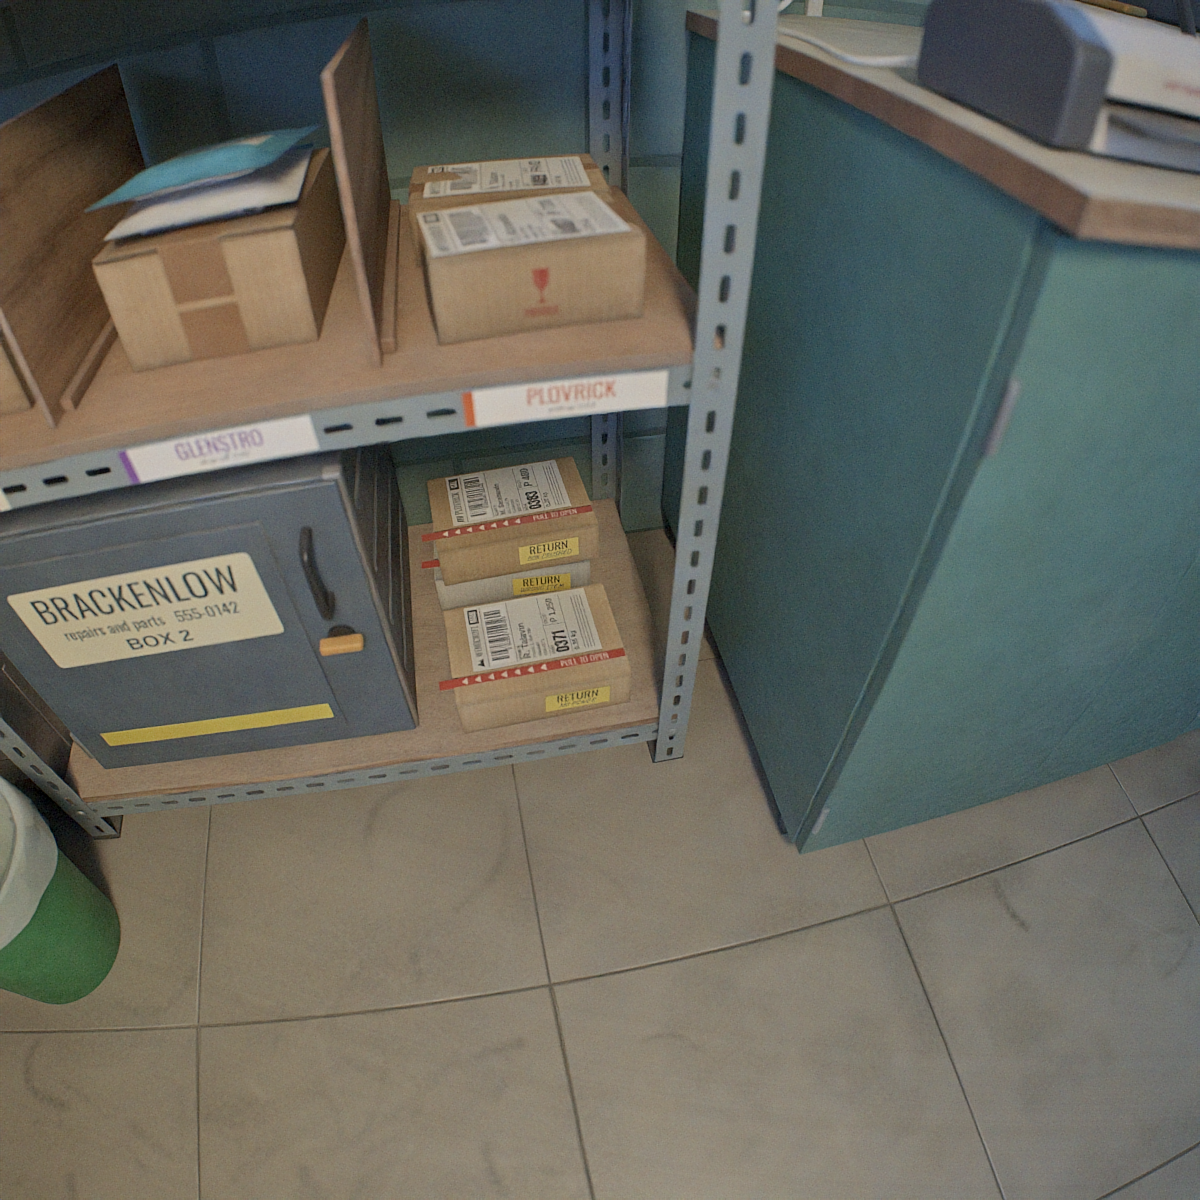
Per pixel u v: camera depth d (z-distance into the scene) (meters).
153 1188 0.589
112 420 0.498
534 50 0.704
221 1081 0.677
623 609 1.014
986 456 0.406
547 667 0.874
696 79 0.717
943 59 0.375
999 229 0.346
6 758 0.934
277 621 0.689
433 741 0.873
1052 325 0.346
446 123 0.743
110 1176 0.590
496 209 0.570
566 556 0.976
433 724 0.889
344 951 0.790
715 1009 0.755
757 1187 0.625
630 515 1.231
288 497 0.596
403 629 0.869
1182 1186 0.573
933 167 0.386
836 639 0.639
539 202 0.580
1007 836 0.885
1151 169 0.328
